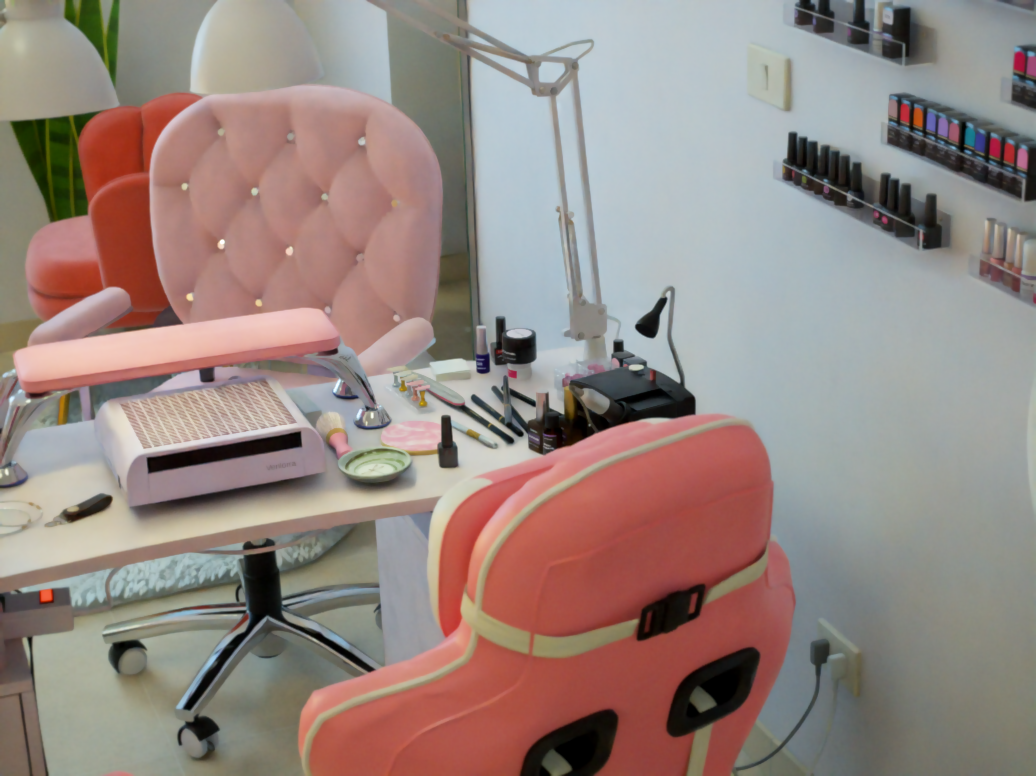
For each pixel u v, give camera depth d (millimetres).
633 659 1690
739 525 1699
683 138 3254
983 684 2670
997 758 2668
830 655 3007
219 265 3650
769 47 2932
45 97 2336
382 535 3019
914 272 2660
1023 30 2346
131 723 3563
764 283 3071
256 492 2598
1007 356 2489
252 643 3580
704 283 3271
